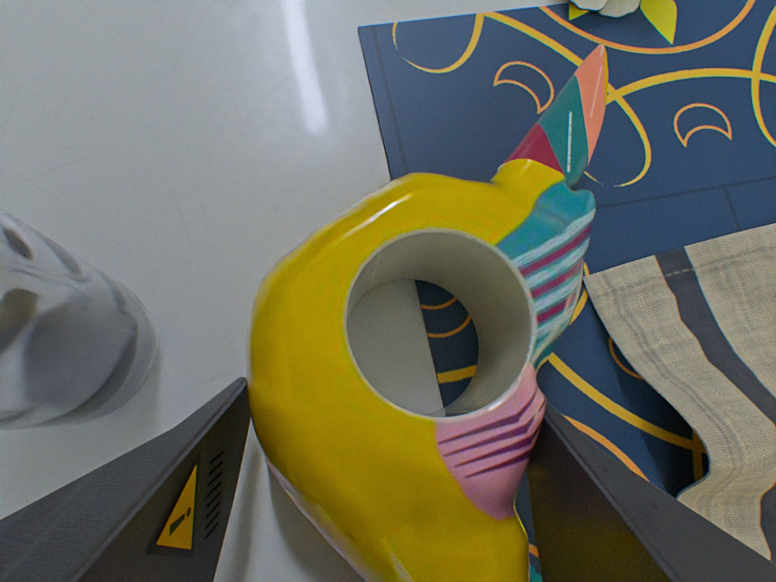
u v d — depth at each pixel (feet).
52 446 0.434
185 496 0.292
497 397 0.338
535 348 0.345
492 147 0.528
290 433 0.322
